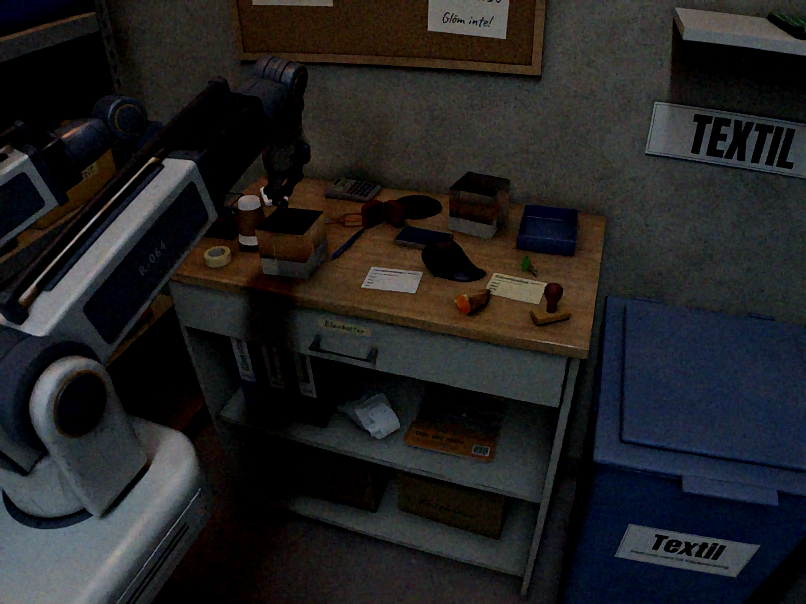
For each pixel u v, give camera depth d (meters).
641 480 0.937
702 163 1.180
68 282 0.501
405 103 1.324
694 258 1.305
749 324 1.171
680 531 0.992
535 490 1.271
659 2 1.034
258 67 0.785
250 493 1.680
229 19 1.336
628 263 1.370
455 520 1.558
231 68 1.411
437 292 1.077
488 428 1.419
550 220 1.293
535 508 1.624
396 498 1.666
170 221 0.593
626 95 1.156
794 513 0.883
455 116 1.304
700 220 1.250
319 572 1.589
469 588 1.543
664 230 1.293
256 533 1.694
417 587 1.549
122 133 0.775
